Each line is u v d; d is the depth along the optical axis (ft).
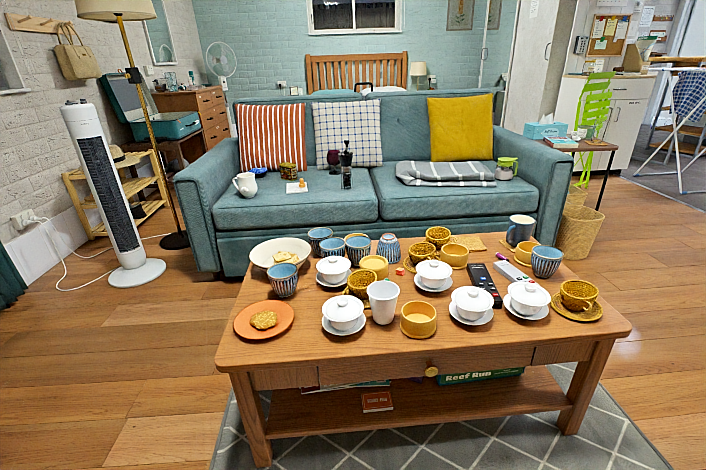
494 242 4.031
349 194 5.606
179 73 12.884
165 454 3.367
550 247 3.384
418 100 6.943
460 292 2.839
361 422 3.130
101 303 5.596
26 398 3.980
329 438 3.457
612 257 6.344
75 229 7.333
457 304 2.768
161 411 3.798
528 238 3.799
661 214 7.941
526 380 3.470
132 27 9.919
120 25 5.680
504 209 5.666
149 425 3.649
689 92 8.636
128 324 5.116
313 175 6.615
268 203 5.416
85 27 7.966
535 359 2.889
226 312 5.304
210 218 5.474
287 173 6.299
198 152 11.476
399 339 2.693
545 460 3.185
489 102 6.812
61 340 4.843
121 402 3.913
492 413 3.163
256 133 6.574
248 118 6.546
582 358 2.933
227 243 5.577
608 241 6.888
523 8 11.495
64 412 3.807
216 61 13.997
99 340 4.827
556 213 5.783
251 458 3.298
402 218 5.620
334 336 2.746
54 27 6.962
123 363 4.437
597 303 2.926
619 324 2.748
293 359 2.546
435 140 6.823
